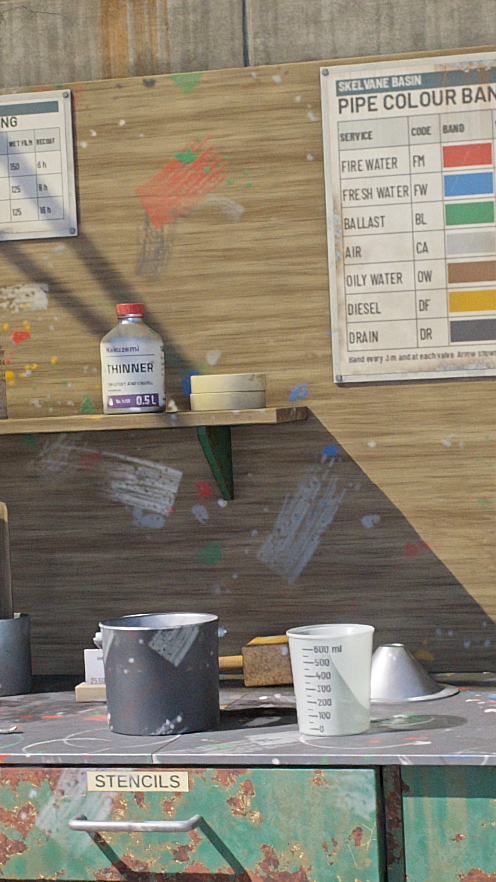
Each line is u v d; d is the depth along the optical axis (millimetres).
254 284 2797
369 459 2765
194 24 2849
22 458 2897
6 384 2898
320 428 2781
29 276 2882
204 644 2368
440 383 2735
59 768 2270
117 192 2843
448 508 2740
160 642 2341
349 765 2199
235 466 2815
